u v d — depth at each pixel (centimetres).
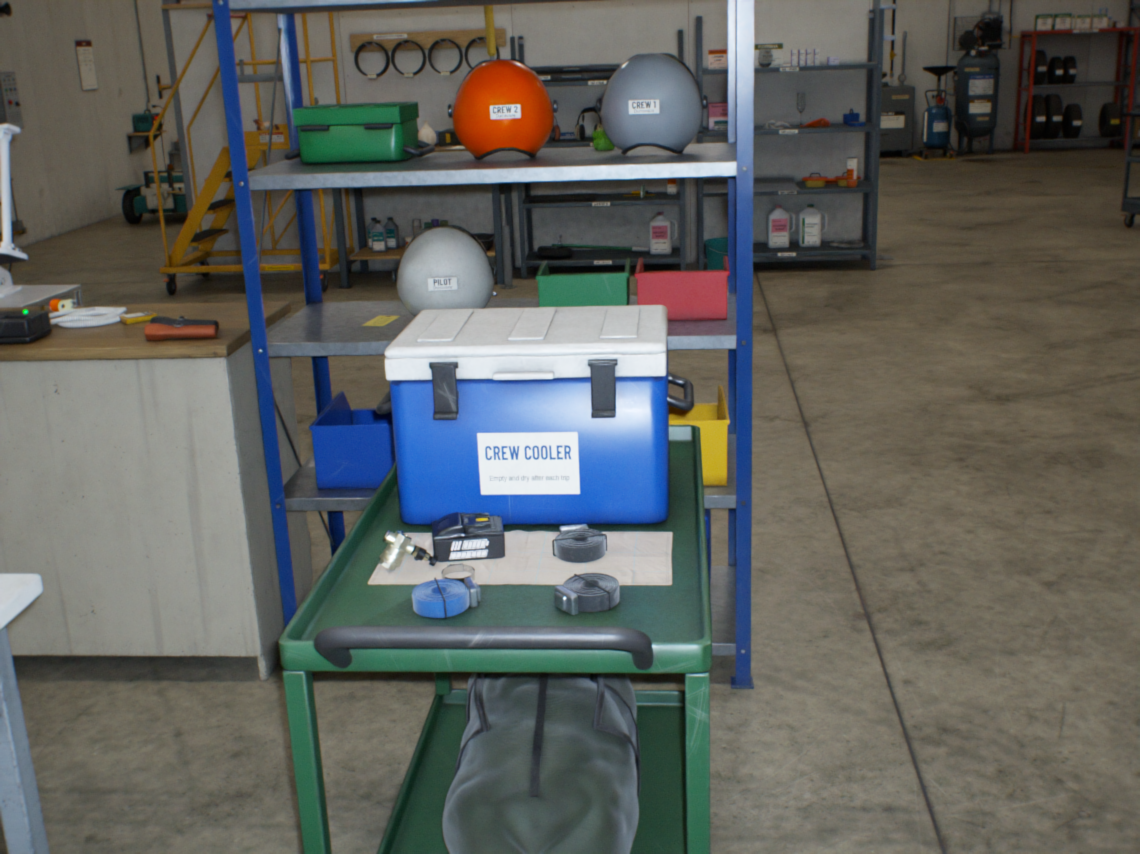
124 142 1324.6
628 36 866.4
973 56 1534.5
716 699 314.3
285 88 330.3
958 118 1563.4
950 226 1029.1
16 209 1107.1
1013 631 343.2
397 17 875.2
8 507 321.6
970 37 1530.9
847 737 295.2
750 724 302.4
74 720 316.5
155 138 1373.0
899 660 330.0
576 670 164.3
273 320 337.9
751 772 282.8
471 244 310.9
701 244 860.1
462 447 208.0
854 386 582.7
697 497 213.6
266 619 332.4
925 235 990.2
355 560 200.8
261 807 277.0
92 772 293.2
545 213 907.7
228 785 285.8
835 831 260.9
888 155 1608.9
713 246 831.4
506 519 211.2
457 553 197.9
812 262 895.2
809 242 872.9
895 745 291.1
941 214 1095.5
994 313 716.9
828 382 591.0
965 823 261.8
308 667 167.5
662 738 258.4
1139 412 527.9
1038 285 787.6
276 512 315.8
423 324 220.2
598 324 214.9
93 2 1258.0
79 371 308.8
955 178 1344.2
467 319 221.8
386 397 221.2
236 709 318.7
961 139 1567.6
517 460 207.8
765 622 354.1
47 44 1165.1
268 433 309.6
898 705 308.2
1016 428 513.6
